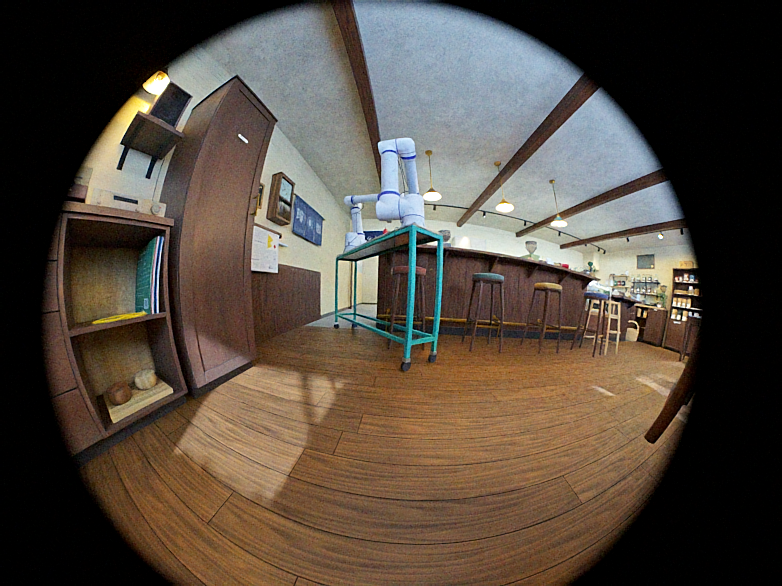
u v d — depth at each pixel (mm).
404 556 171
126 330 386
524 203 2154
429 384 938
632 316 1543
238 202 687
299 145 1449
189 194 401
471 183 2090
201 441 379
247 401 672
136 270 414
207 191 485
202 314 606
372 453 484
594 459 221
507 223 3179
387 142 948
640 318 1409
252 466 362
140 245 378
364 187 2624
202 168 404
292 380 925
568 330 1770
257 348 1385
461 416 646
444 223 3885
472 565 121
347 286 4490
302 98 775
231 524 175
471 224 3760
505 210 1656
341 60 436
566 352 1289
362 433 576
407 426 613
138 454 192
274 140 1126
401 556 171
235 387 762
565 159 836
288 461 415
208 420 486
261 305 1541
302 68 458
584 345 1472
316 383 919
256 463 377
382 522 257
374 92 780
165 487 167
